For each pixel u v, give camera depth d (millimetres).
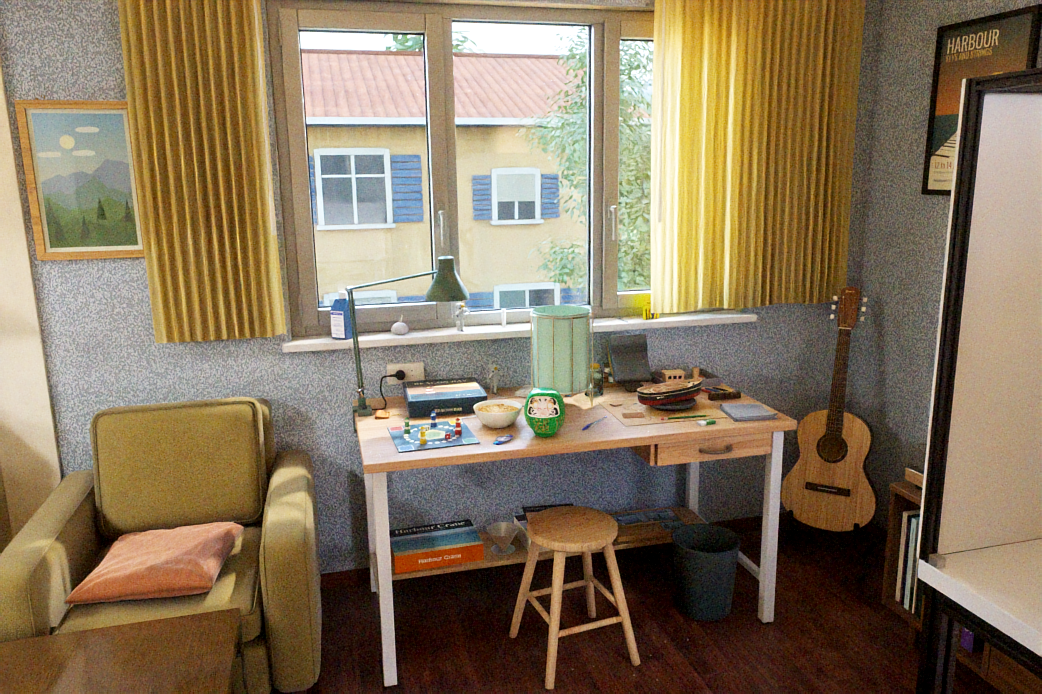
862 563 3213
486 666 2575
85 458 2760
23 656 1912
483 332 2970
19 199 2537
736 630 2757
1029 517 1411
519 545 3006
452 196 2973
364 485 3031
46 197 2567
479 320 3095
